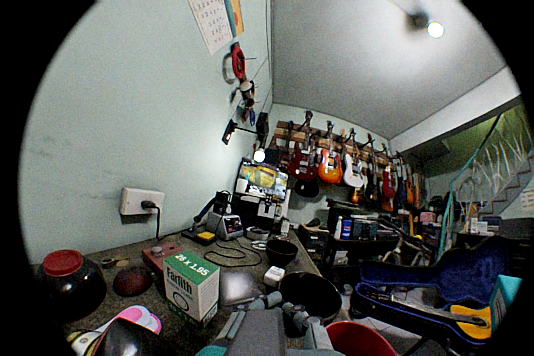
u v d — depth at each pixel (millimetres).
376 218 1273
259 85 845
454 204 708
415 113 838
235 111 604
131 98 93
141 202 166
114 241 98
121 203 122
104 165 79
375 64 594
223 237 395
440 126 576
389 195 1143
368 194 1111
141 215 183
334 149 1520
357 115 1439
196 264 109
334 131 1597
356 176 1158
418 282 236
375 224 909
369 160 1524
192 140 348
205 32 150
